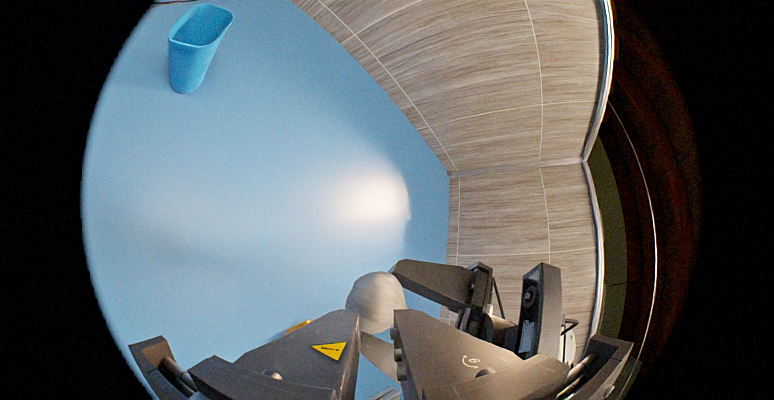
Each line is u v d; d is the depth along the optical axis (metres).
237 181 0.185
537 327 0.089
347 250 0.328
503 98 0.418
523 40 0.245
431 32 0.293
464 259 0.698
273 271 0.213
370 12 0.260
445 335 0.064
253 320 0.173
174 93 0.096
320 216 0.289
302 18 0.244
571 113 0.367
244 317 0.164
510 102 0.422
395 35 0.312
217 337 0.123
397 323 0.078
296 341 0.053
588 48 0.166
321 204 0.293
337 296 0.296
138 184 0.071
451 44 0.312
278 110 0.232
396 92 0.475
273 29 0.199
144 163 0.077
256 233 0.202
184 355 0.071
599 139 1.068
